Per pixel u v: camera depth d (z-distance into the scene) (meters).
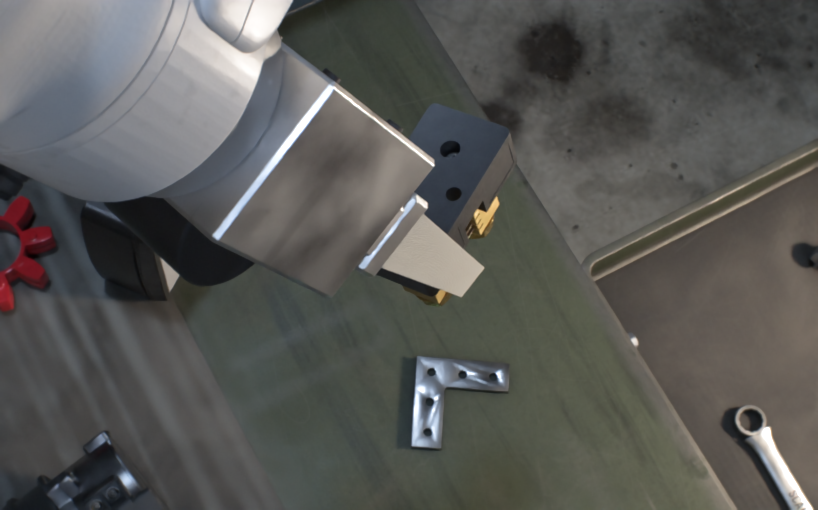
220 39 0.382
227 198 0.427
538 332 0.975
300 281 0.472
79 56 0.348
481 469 0.940
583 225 1.602
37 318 0.959
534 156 1.627
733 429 1.008
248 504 0.924
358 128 0.444
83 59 0.349
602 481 0.942
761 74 1.680
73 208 0.987
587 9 1.697
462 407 0.954
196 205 0.431
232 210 0.426
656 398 0.963
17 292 0.964
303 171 0.437
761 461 0.997
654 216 1.610
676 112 1.656
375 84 1.032
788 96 1.671
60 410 0.938
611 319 0.980
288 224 0.448
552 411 0.956
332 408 0.949
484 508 0.931
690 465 0.948
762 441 0.999
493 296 0.982
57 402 0.940
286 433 0.942
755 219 1.064
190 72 0.375
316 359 0.960
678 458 0.950
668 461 0.948
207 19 0.373
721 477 0.996
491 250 0.993
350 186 0.460
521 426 0.951
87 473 0.848
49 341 0.954
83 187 0.397
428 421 0.944
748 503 0.990
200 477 0.928
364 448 0.941
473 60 1.665
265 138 0.427
